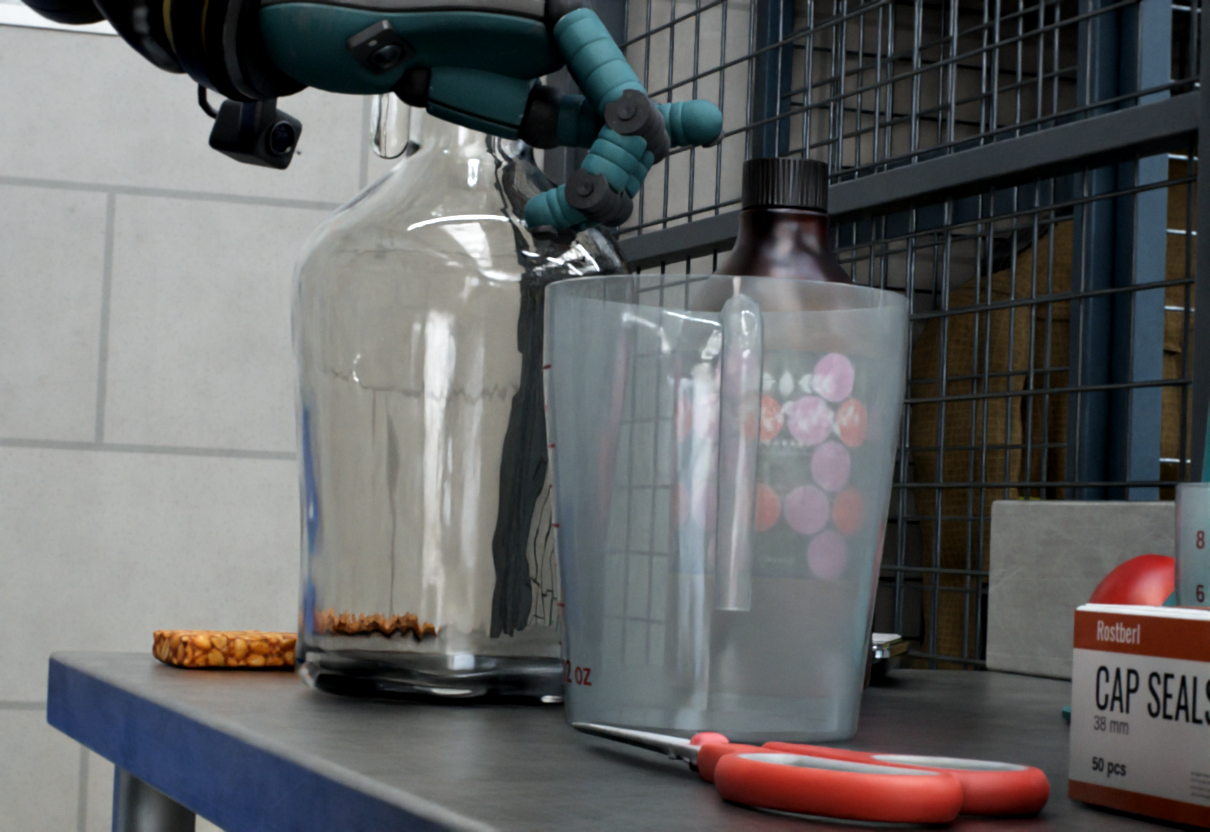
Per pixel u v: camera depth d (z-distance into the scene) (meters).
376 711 0.862
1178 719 0.593
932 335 1.992
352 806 0.641
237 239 2.000
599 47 0.703
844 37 1.616
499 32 0.712
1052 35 2.264
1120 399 1.612
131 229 1.970
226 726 0.790
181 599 1.977
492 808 0.579
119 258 1.966
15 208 1.939
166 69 0.761
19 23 1.941
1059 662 1.248
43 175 1.947
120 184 1.968
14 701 1.930
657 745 0.696
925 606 1.989
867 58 2.198
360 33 0.715
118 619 1.959
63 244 1.951
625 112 0.694
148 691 0.921
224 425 1.992
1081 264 1.328
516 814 0.569
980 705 1.026
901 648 1.192
